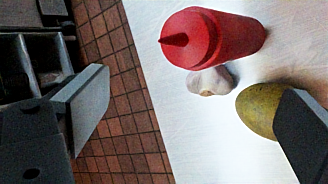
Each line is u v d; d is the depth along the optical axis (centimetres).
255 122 27.7
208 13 18.9
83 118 8.3
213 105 37.9
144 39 43.2
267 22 31.2
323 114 7.8
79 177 233.5
